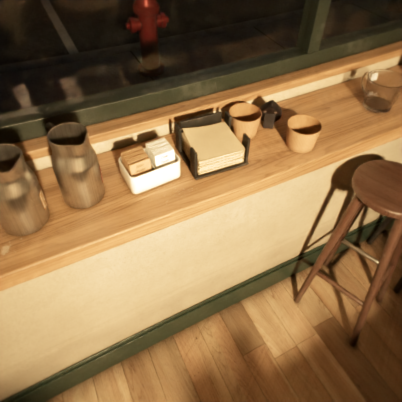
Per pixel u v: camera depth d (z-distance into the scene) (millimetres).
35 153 860
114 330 1482
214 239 1430
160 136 1001
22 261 707
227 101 1037
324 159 957
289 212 1577
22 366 1335
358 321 1618
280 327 1757
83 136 764
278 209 1520
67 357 1438
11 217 709
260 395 1552
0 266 699
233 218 1405
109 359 1570
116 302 1373
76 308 1282
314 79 1152
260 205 1439
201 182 872
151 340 1648
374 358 1674
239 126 963
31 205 716
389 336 1747
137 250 1248
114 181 867
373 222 2048
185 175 888
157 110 987
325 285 1923
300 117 979
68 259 737
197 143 894
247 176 890
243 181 878
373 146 1033
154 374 1598
